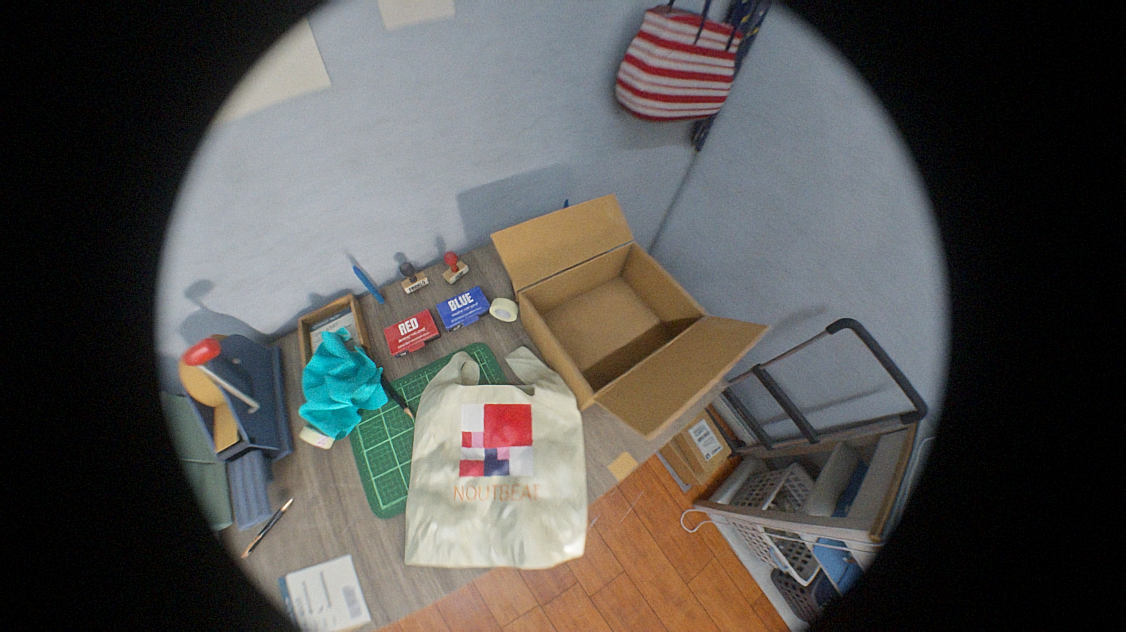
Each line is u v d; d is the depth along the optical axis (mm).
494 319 531
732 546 930
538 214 684
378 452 386
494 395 438
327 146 308
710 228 936
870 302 556
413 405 431
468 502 364
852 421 704
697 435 1027
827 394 767
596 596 893
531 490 377
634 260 531
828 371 740
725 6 400
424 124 367
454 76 332
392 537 327
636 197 861
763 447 920
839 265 599
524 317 470
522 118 449
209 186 237
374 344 484
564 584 914
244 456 292
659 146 709
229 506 294
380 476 368
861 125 406
